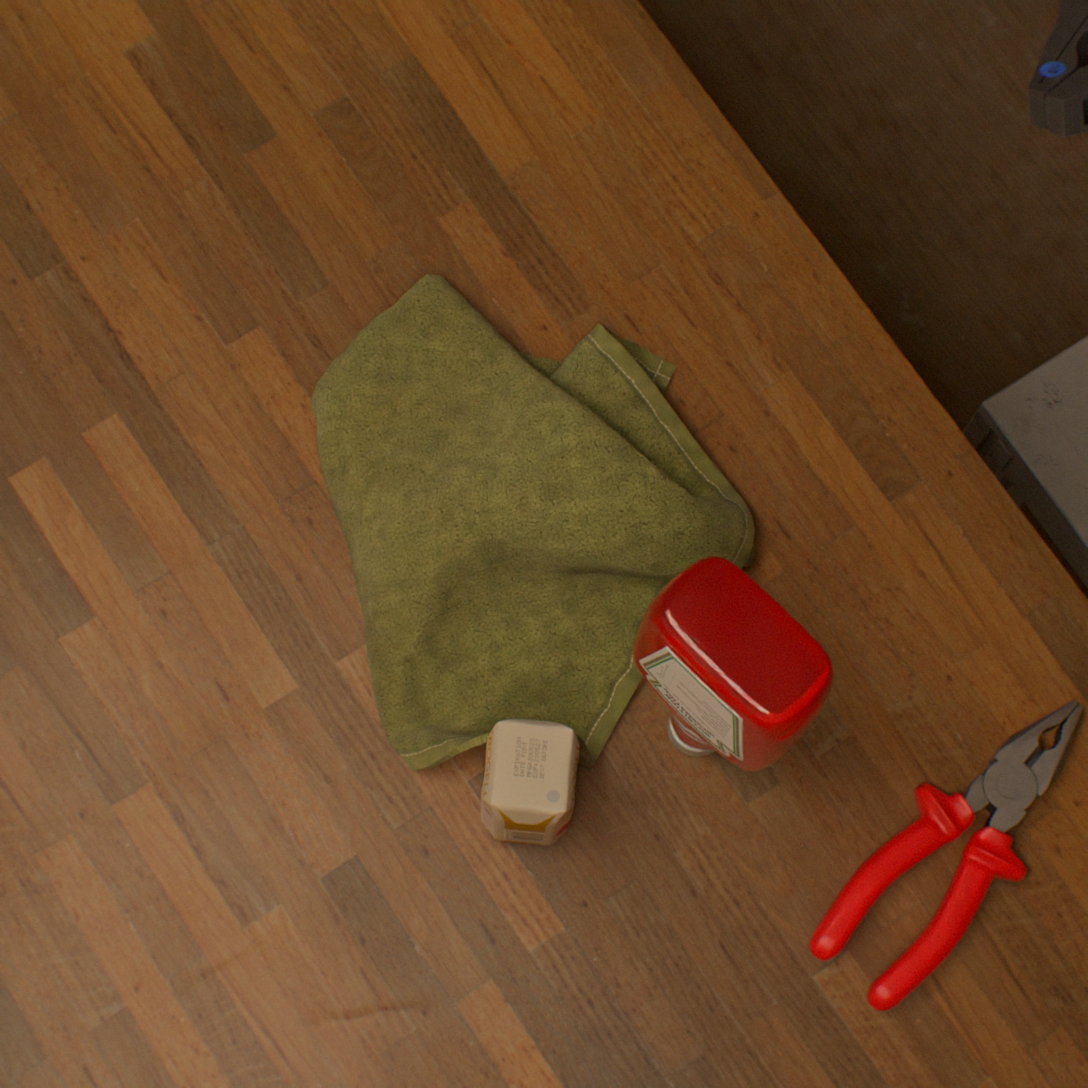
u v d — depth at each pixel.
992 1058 1.068
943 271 2.043
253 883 1.077
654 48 1.200
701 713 0.955
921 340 2.025
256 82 1.187
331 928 1.073
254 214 1.167
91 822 1.082
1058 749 1.092
